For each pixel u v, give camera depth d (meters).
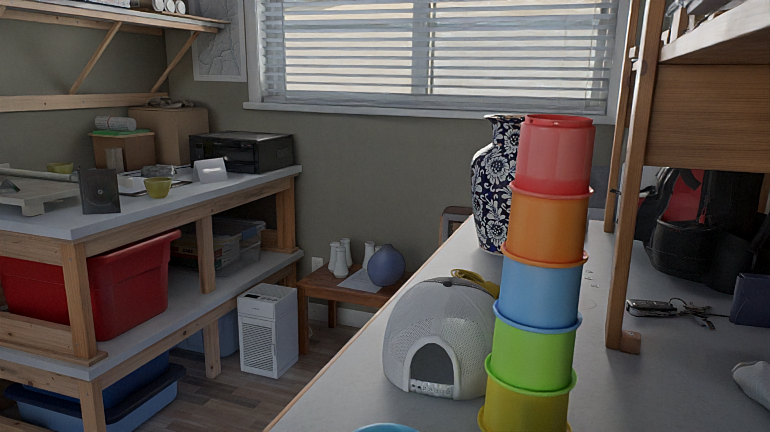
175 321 2.197
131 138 2.692
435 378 0.721
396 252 2.637
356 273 2.861
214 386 2.513
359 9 2.737
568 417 0.644
